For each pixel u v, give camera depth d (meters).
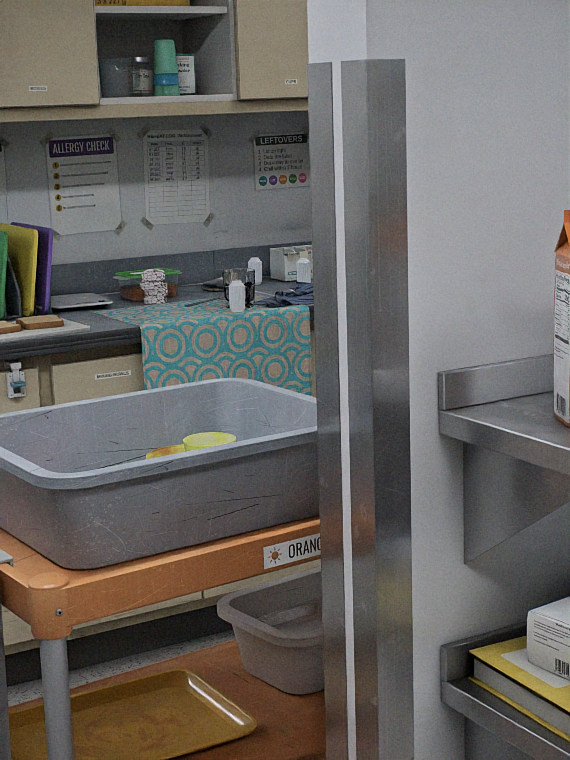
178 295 3.876
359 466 1.553
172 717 2.018
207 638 3.700
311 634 2.032
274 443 1.750
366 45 1.431
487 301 1.572
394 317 1.506
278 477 1.792
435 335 1.541
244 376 3.514
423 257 1.515
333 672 1.670
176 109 3.640
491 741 1.617
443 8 1.473
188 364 3.417
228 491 1.751
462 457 1.592
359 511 1.566
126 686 2.105
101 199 3.913
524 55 1.540
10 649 3.361
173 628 3.656
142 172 3.968
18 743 1.952
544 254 1.605
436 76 1.483
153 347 3.366
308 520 1.840
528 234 1.587
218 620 3.725
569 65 1.576
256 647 2.119
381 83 1.446
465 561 1.615
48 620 1.566
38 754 1.917
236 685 2.131
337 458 1.593
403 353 1.520
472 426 1.506
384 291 1.493
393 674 1.591
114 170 3.920
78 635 3.452
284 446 1.760
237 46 3.683
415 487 1.563
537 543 1.677
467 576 1.627
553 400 1.505
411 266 1.508
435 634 1.616
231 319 3.468
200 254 4.082
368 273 1.483
